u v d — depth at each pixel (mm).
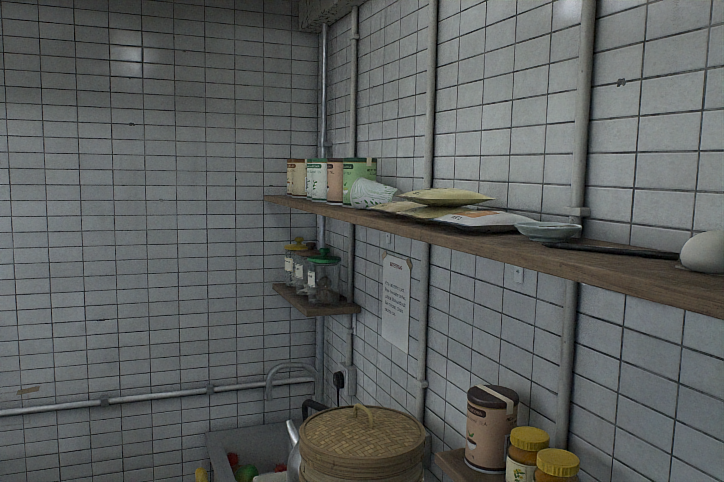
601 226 904
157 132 2005
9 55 1822
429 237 982
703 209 743
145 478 2134
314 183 1764
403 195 1126
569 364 959
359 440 1190
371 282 1762
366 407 1251
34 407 1952
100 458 2069
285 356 2271
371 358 1779
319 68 2164
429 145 1374
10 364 1929
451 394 1342
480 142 1204
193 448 2185
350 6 1795
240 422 2238
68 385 2001
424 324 1427
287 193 2091
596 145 909
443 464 1063
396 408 1622
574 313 949
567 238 919
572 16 948
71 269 1961
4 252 1883
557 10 981
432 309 1414
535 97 1040
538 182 1039
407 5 1491
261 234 2178
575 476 871
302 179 1959
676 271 625
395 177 1586
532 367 1069
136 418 2097
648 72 814
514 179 1103
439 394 1394
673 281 566
